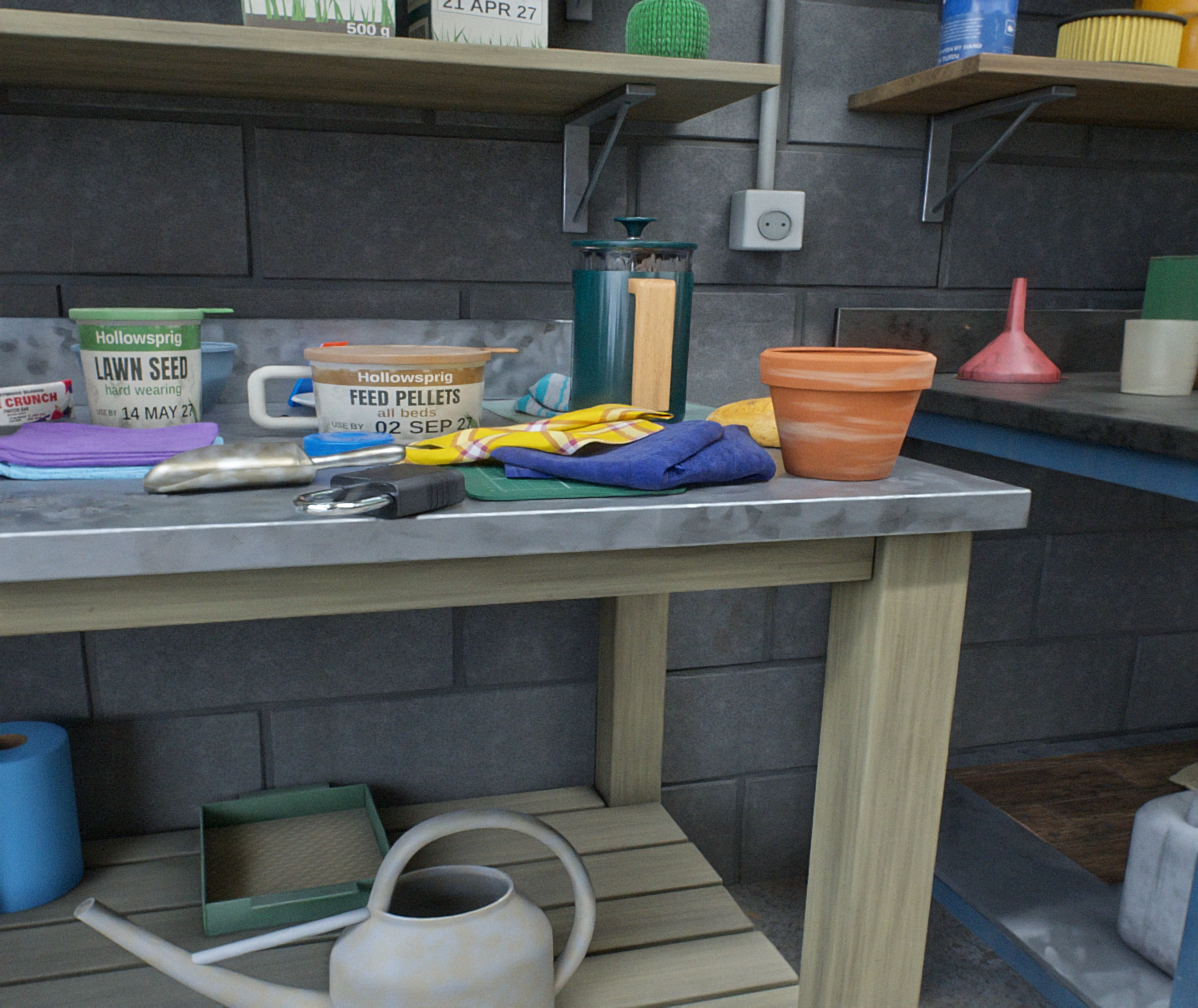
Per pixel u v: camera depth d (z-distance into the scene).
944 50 1.162
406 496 0.579
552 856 1.215
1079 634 1.574
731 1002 0.967
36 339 1.089
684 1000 0.974
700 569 0.688
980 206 1.356
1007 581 1.513
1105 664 1.599
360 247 1.172
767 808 1.503
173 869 1.176
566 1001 0.965
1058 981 1.046
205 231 1.127
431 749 1.345
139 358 0.871
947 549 0.722
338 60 0.907
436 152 1.169
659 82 0.986
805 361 0.691
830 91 1.268
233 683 1.257
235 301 1.152
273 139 1.123
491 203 1.197
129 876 1.161
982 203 1.356
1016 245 1.384
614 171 1.224
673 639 1.396
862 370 0.680
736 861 1.518
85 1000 0.959
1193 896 0.883
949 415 1.120
